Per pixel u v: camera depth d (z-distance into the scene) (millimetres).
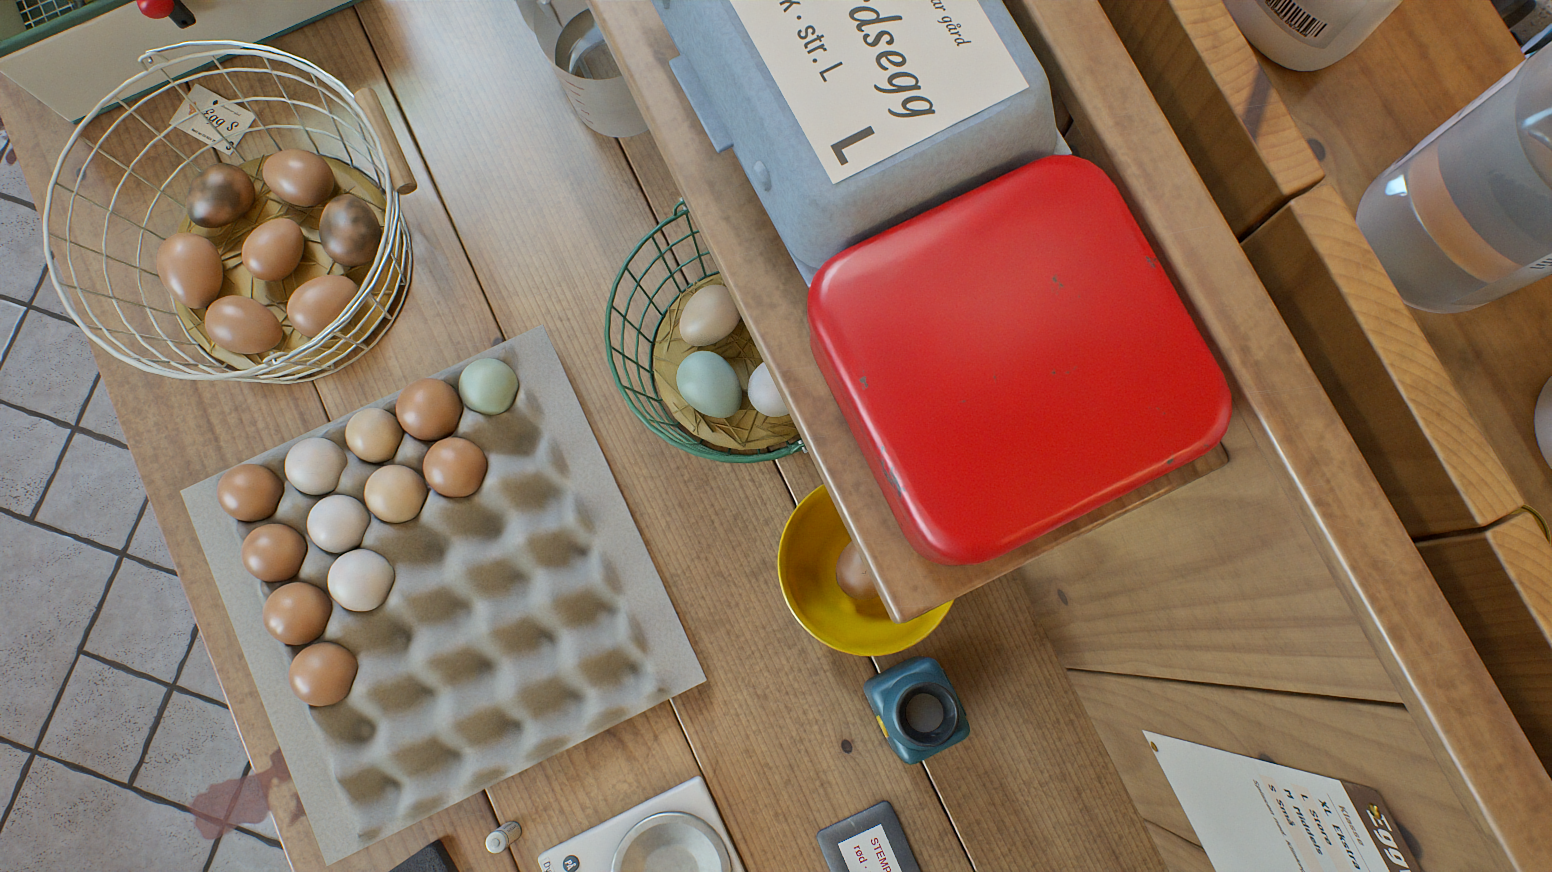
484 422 828
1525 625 373
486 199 901
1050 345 363
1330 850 495
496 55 923
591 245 894
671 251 908
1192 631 539
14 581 1709
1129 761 772
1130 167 389
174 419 872
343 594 789
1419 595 363
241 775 1659
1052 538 412
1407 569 364
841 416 420
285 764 826
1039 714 829
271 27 905
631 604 820
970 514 353
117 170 908
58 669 1686
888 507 414
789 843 814
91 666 1687
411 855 814
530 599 817
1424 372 381
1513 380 451
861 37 369
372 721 824
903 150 363
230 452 867
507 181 904
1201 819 665
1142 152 390
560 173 905
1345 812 461
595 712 792
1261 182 402
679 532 854
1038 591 800
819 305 366
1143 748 722
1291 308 420
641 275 817
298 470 805
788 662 836
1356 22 433
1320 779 470
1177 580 527
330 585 793
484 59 922
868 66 368
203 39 883
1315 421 373
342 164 894
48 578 1710
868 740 826
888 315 365
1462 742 355
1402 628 361
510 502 827
